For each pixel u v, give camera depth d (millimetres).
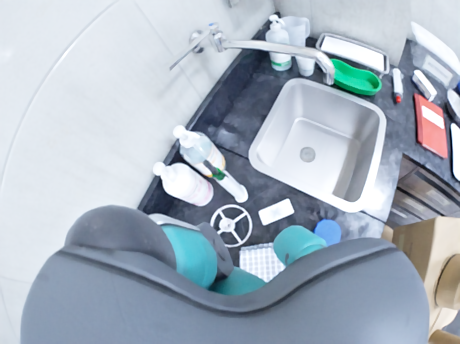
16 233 168
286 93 537
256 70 612
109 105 286
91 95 248
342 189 555
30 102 155
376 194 370
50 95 183
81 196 297
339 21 459
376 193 370
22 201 180
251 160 499
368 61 443
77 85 217
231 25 440
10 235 153
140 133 373
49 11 101
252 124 540
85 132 265
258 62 600
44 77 160
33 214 205
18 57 99
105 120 292
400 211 703
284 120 596
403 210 673
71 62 189
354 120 523
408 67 443
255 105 560
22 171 173
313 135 648
